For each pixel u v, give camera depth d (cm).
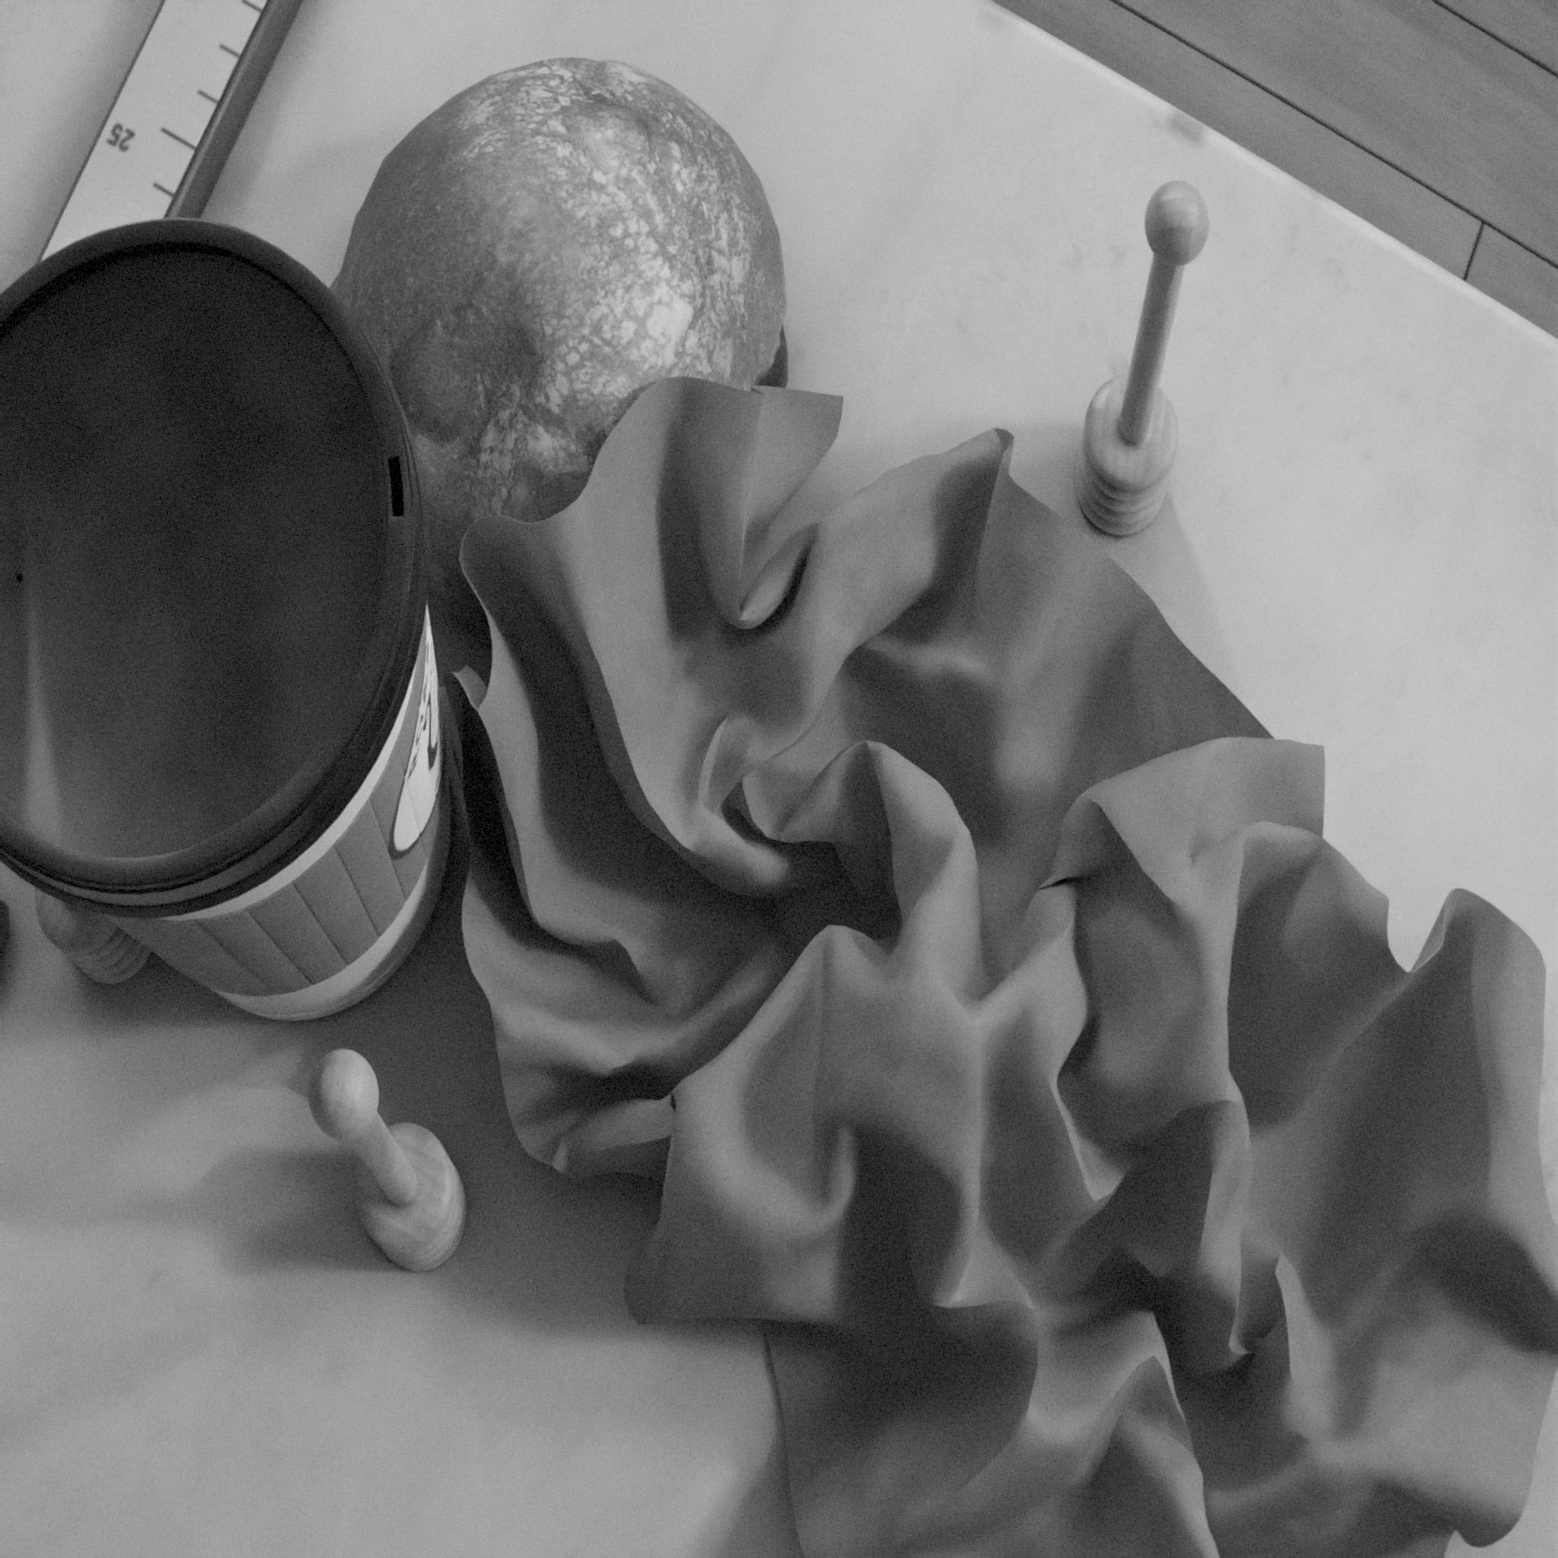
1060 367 60.4
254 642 44.1
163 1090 57.2
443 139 56.3
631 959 56.3
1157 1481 53.1
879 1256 54.1
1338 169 150.2
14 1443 55.6
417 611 44.9
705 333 55.3
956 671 56.4
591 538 52.4
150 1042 57.4
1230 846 52.3
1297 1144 56.5
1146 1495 53.2
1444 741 58.4
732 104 61.9
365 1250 56.4
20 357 45.5
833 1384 55.6
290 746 43.7
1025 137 61.6
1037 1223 53.6
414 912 55.9
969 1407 53.5
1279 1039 53.5
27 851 43.3
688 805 54.6
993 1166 53.3
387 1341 56.0
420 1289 56.2
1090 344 60.5
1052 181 61.3
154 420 45.1
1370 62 151.6
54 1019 57.6
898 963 51.9
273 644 44.1
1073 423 60.1
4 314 45.3
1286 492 59.7
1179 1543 52.5
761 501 56.8
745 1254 52.2
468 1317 56.1
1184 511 59.6
